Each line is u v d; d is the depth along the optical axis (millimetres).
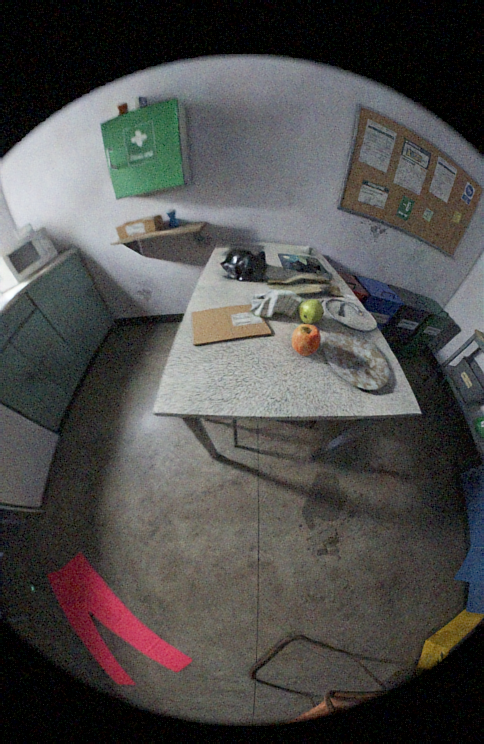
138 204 760
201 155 561
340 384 409
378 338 514
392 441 1055
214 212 870
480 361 889
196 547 745
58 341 940
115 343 1516
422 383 1342
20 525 594
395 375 431
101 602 484
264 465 994
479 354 894
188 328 503
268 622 525
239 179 696
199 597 598
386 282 1177
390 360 462
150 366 1362
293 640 451
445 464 925
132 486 891
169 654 367
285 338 486
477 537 472
